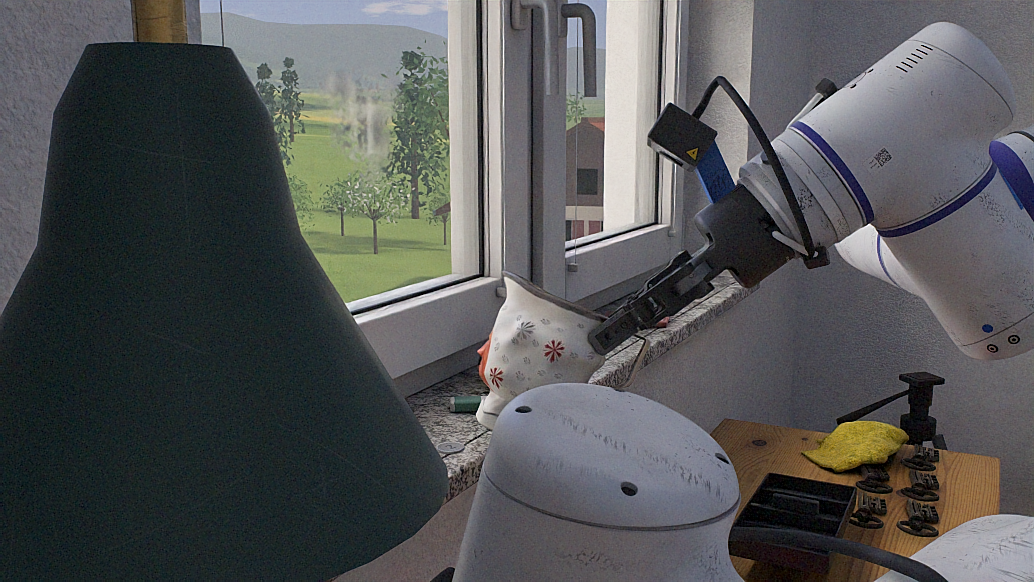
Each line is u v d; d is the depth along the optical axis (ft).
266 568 0.613
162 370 0.629
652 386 4.664
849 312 7.760
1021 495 7.392
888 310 7.617
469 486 2.843
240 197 0.685
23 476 0.610
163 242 0.655
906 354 7.610
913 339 7.566
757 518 4.168
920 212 2.329
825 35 7.488
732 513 1.122
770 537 1.477
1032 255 2.340
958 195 2.297
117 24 1.714
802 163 2.321
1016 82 6.937
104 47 0.672
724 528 1.118
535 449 1.107
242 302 0.667
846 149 2.289
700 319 4.957
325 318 0.723
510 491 1.113
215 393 0.635
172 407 0.624
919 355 7.565
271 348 0.668
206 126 0.670
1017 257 2.327
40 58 1.585
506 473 1.120
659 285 2.333
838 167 2.290
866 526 4.304
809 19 7.404
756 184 2.366
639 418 1.240
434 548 2.890
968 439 7.502
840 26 7.426
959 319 2.437
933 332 7.488
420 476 0.741
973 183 2.299
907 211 2.344
